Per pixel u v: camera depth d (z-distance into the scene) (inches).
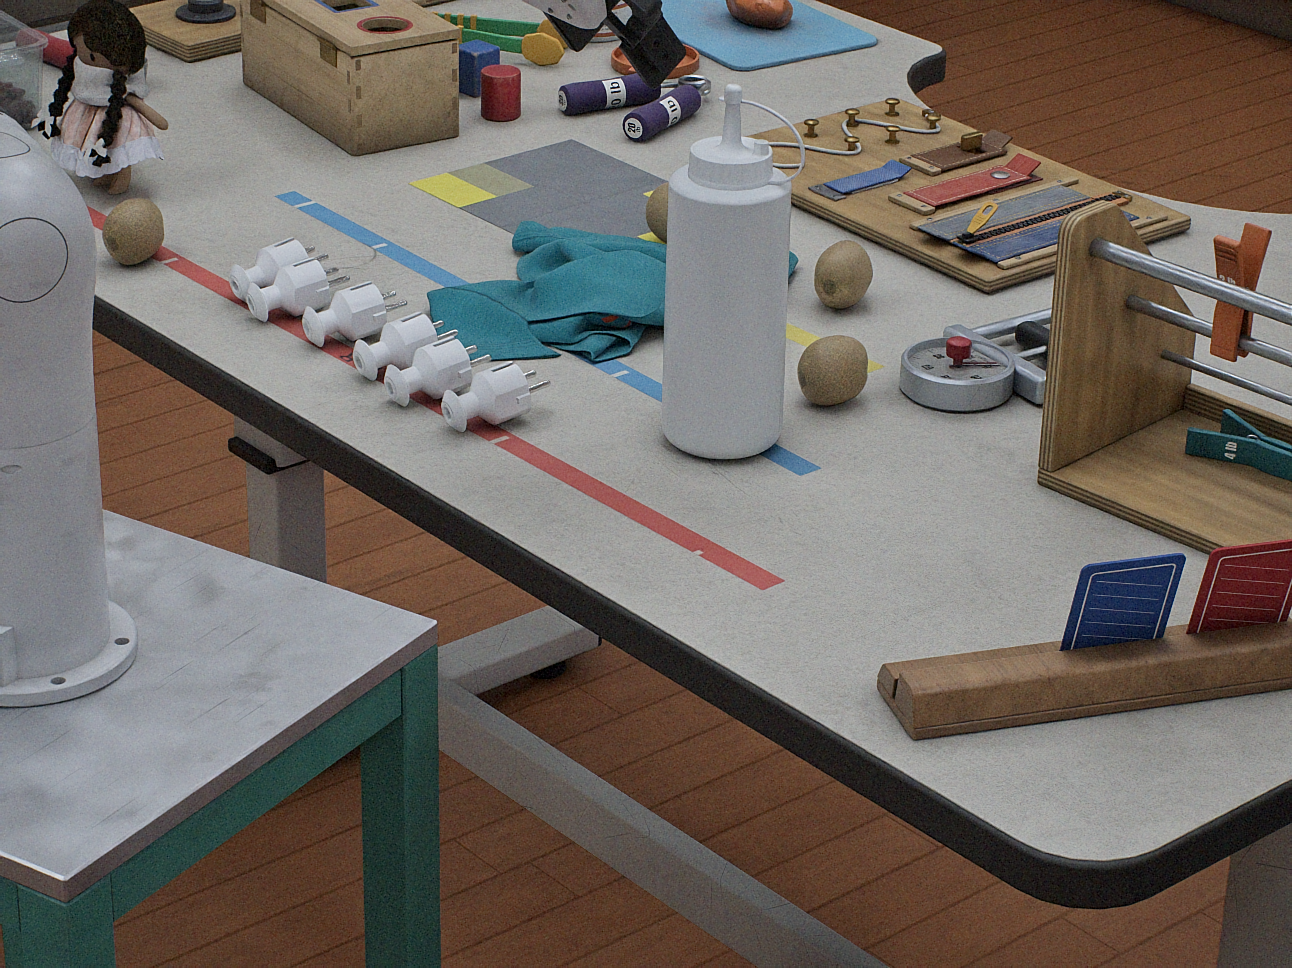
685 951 110.55
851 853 116.48
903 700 67.26
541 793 106.66
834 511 76.82
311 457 81.15
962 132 100.19
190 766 66.42
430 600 133.62
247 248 91.50
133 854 64.30
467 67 103.60
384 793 73.61
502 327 85.79
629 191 96.28
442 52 98.79
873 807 119.40
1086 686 67.80
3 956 109.42
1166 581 67.72
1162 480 77.70
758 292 77.00
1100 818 64.37
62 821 64.38
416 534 139.14
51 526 67.48
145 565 74.59
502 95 101.38
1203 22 208.79
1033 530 76.11
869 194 95.01
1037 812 64.53
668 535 75.45
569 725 124.45
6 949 83.91
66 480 67.32
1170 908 113.62
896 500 77.44
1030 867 63.43
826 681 69.24
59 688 68.54
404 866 74.19
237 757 66.80
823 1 211.26
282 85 101.94
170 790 65.54
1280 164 184.37
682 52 72.06
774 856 116.18
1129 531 76.17
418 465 78.67
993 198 94.91
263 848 115.96
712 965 109.81
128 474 143.99
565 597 73.77
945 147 98.42
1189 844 63.97
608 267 87.51
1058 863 63.04
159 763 66.50
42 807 64.84
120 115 93.00
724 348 77.46
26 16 190.76
